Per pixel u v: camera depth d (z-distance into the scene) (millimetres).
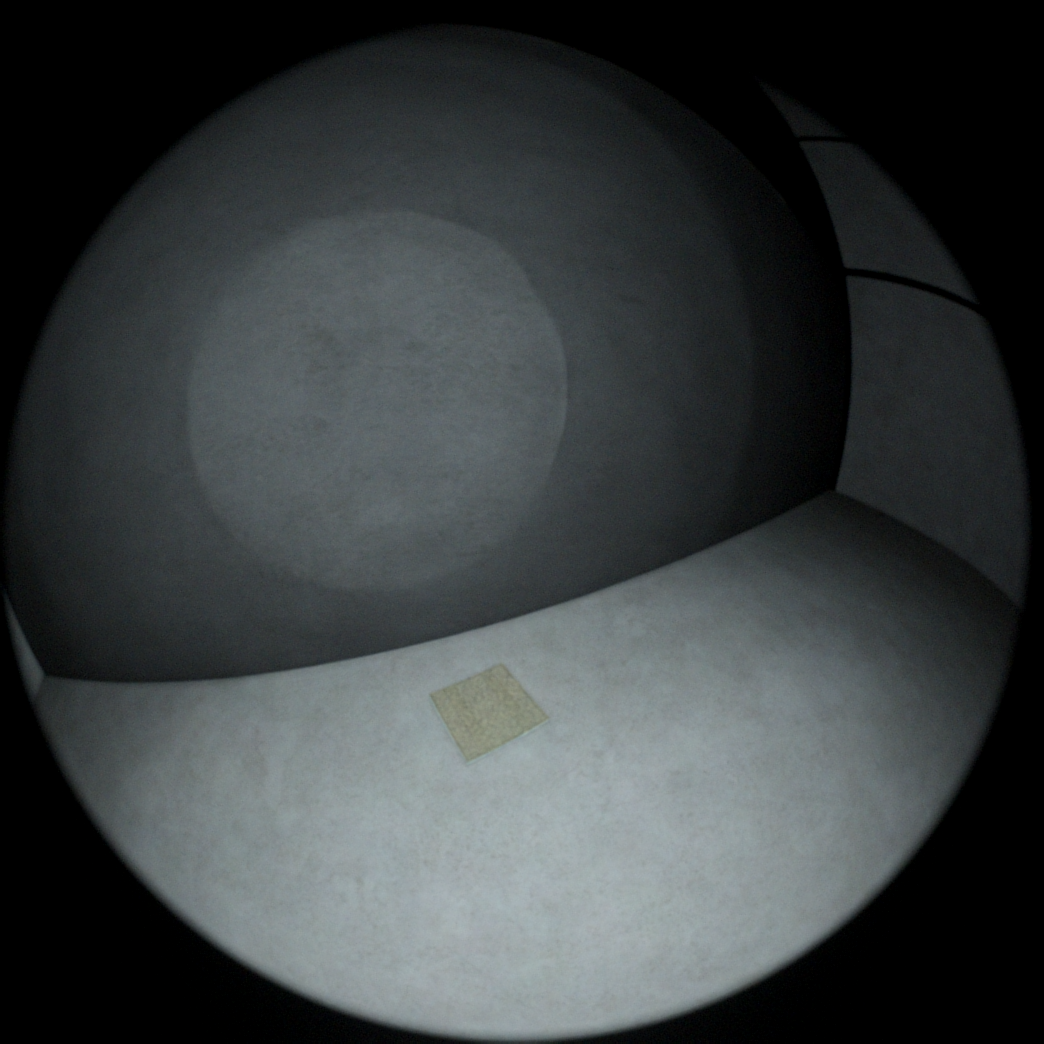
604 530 1181
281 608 765
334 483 722
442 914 264
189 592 599
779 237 995
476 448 852
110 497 367
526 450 917
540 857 406
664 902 251
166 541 522
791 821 310
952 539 1073
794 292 1237
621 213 686
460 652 997
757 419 1422
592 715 760
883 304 1228
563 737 701
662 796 507
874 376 1878
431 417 767
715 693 762
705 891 243
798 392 1611
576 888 328
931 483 1378
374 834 422
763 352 1255
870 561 1290
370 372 657
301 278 476
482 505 927
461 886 335
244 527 642
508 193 555
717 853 324
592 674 898
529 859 402
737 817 392
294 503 690
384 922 216
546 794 554
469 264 630
